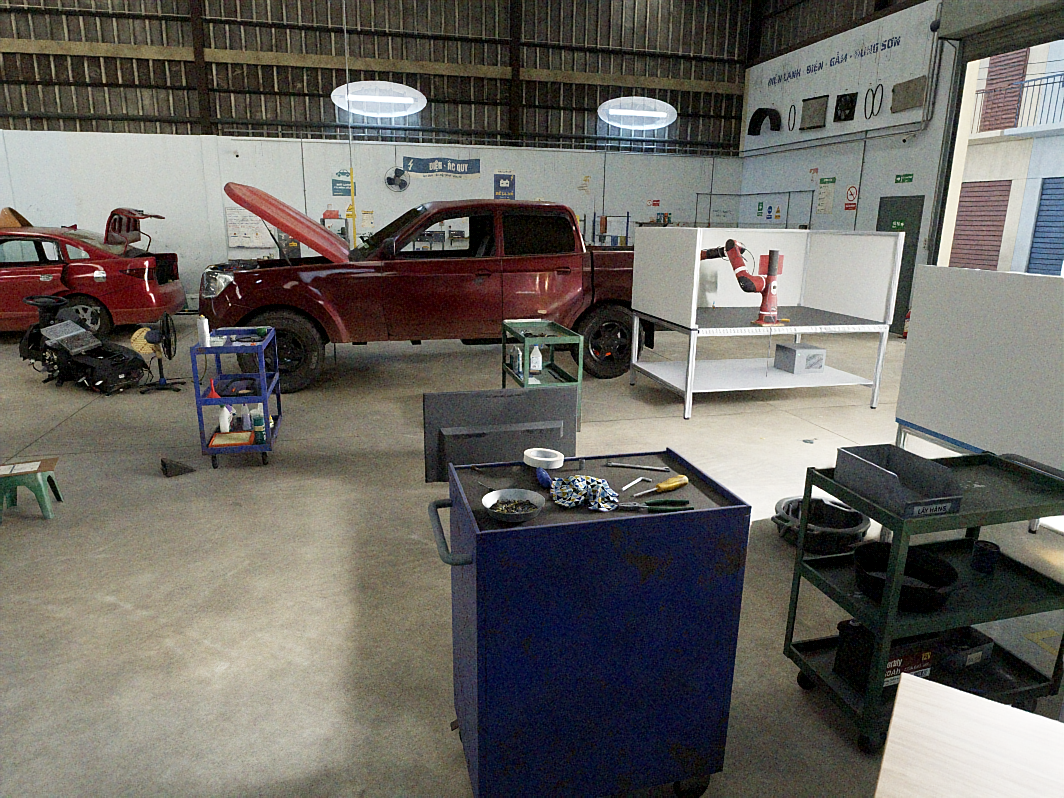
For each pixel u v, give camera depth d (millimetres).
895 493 1921
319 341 6223
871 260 6030
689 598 1659
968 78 8838
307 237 6083
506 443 4068
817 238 6752
